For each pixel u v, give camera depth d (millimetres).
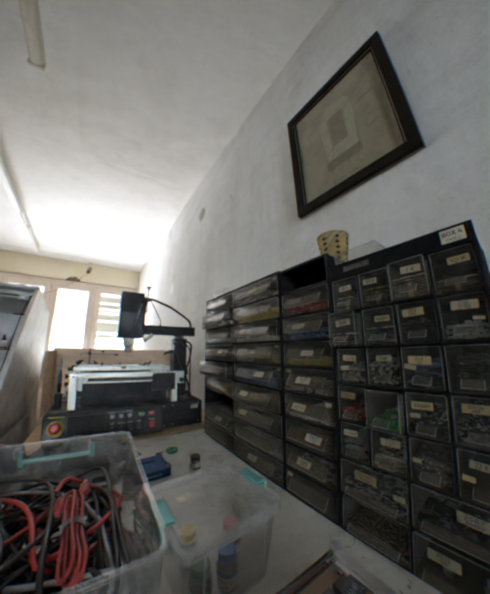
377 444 378
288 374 582
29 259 3266
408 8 528
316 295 631
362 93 631
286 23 877
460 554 289
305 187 819
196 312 1628
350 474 407
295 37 930
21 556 191
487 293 262
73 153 1542
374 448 370
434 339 315
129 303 1112
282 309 613
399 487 349
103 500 317
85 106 1208
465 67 417
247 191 1218
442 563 246
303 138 850
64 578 158
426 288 325
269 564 309
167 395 1109
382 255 394
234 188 1362
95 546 245
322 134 765
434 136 471
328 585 208
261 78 1124
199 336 1531
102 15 810
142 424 847
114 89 1132
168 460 661
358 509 402
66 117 1259
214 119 1373
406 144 502
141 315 1137
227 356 837
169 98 1216
